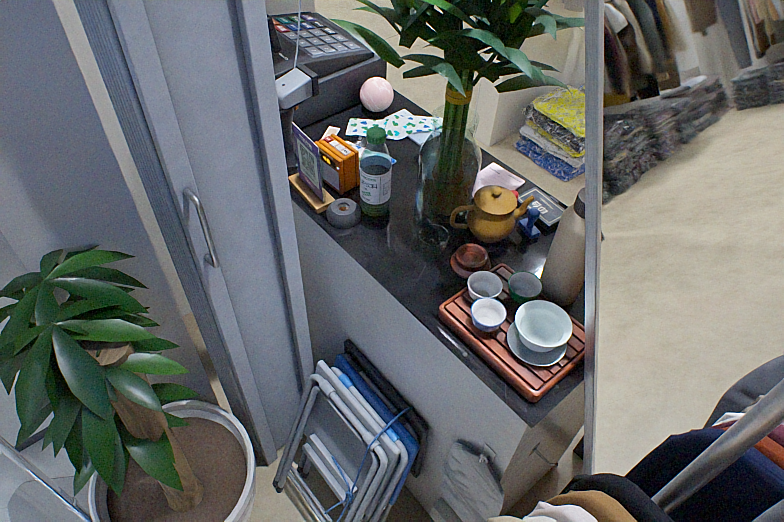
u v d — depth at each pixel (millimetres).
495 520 547
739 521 558
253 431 1624
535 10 846
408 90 3203
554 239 1006
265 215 1110
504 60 951
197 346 2038
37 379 827
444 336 1034
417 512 1675
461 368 1048
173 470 1086
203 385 1590
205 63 826
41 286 928
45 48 817
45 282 934
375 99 1440
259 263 1182
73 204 997
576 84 3092
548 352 974
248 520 1485
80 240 1050
